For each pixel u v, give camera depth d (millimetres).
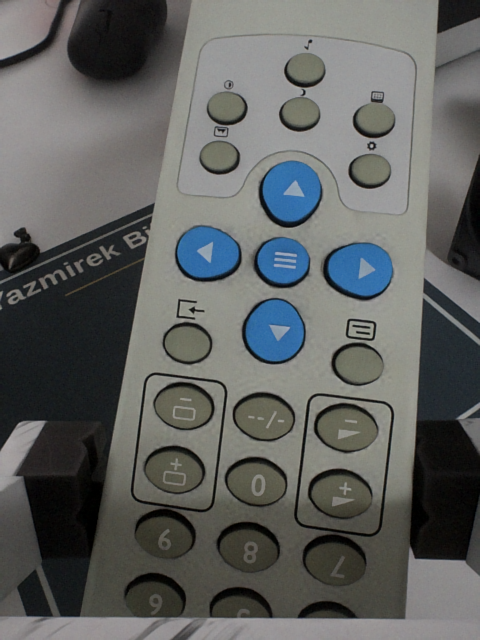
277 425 87
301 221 90
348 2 90
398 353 88
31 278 268
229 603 87
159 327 91
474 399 209
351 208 89
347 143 90
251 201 90
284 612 88
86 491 91
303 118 89
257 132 91
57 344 241
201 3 93
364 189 89
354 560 85
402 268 88
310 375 89
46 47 427
